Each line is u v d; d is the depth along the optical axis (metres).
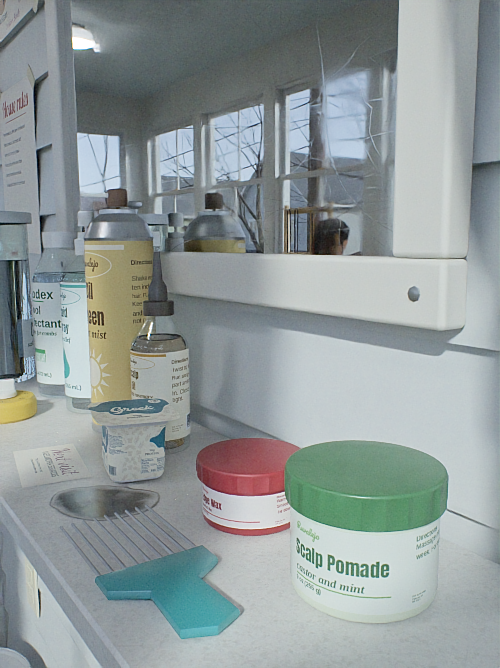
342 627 0.297
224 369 0.592
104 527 0.396
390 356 0.423
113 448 0.461
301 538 0.313
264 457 0.406
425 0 0.335
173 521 0.410
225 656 0.277
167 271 0.609
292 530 0.323
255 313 0.551
